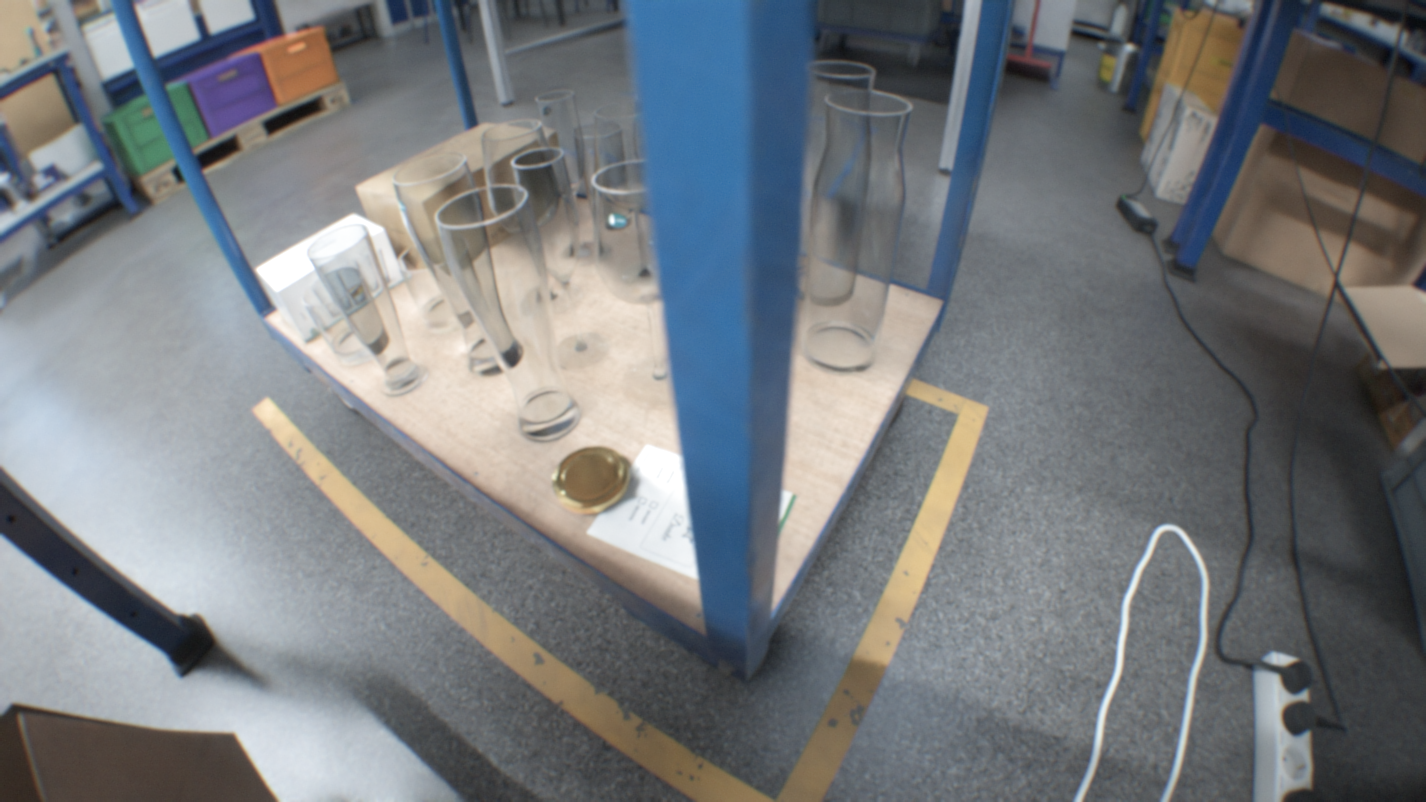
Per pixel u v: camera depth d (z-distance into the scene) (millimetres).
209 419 854
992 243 1217
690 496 241
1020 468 754
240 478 754
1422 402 650
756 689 554
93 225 1849
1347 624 508
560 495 465
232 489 737
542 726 522
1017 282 1099
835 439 519
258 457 788
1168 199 1458
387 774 470
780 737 516
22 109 1418
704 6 104
